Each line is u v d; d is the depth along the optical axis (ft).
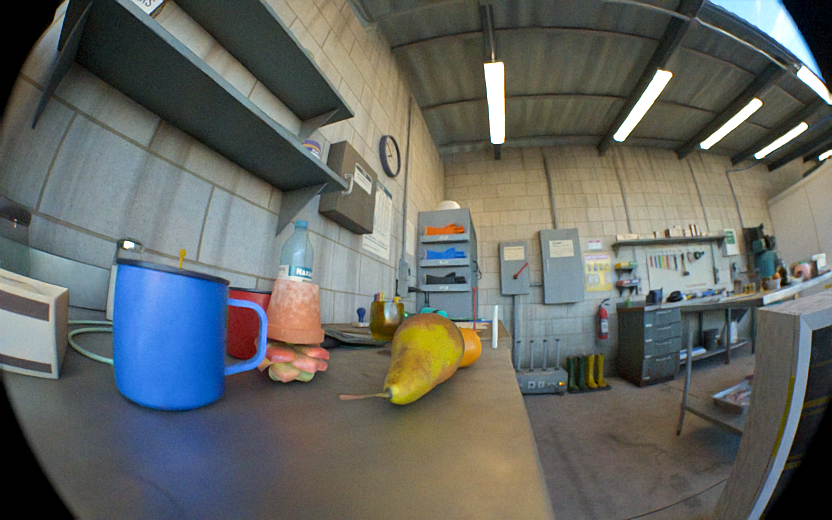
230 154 1.708
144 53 0.572
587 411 5.358
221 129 1.389
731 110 3.999
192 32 1.091
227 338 0.770
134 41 0.466
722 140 6.318
